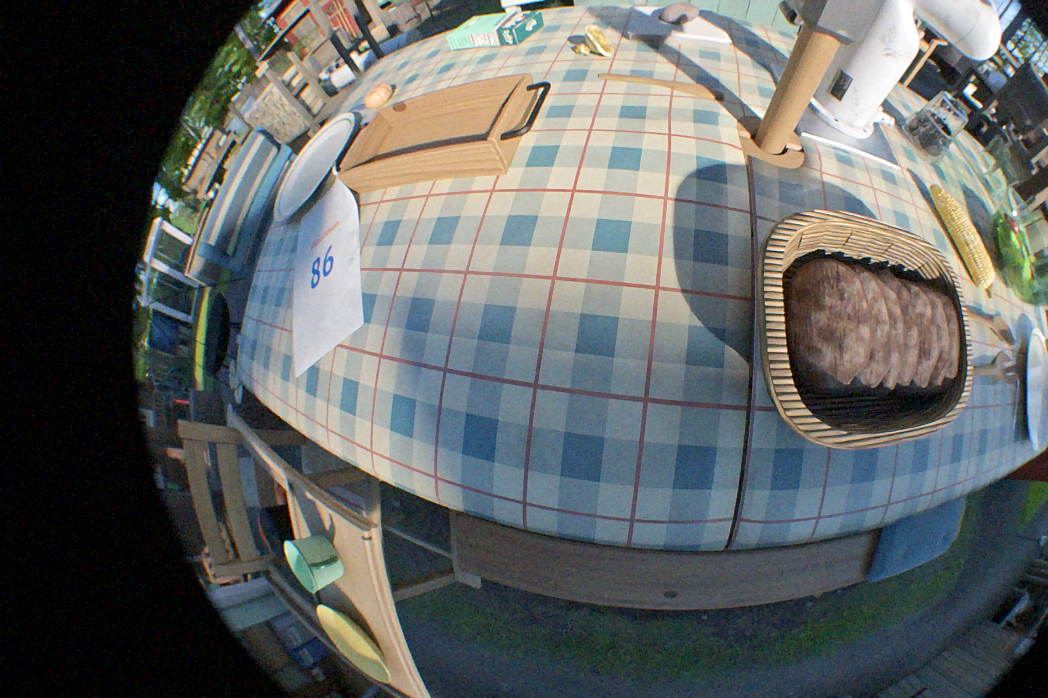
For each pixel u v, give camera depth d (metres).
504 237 0.275
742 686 0.694
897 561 0.406
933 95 1.582
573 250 0.273
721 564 0.468
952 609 0.646
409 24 1.596
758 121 0.314
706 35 0.339
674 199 0.285
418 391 0.242
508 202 0.284
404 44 1.238
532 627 0.782
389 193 0.292
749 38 0.366
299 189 0.299
